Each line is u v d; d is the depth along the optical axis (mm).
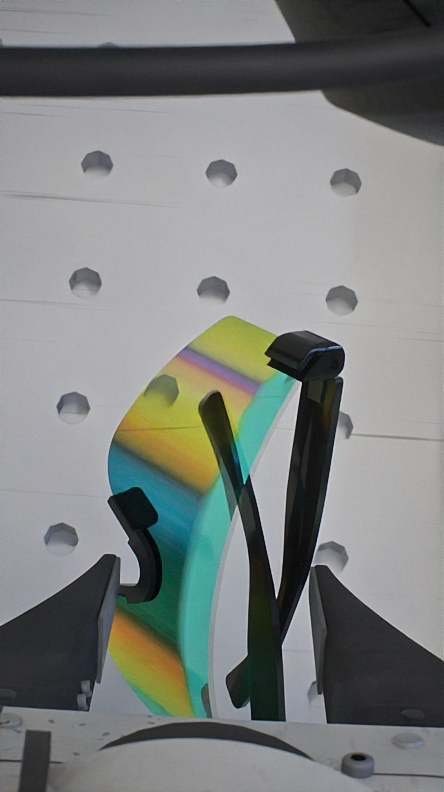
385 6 194
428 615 597
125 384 621
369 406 623
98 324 629
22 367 622
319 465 425
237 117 660
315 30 209
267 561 433
